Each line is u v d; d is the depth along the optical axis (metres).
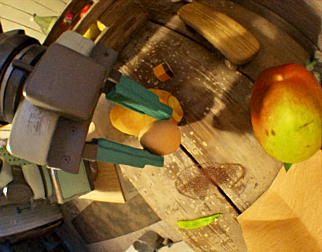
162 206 0.214
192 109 0.202
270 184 0.137
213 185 0.179
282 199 0.100
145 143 0.121
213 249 0.160
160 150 0.125
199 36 0.190
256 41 0.117
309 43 0.088
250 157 0.158
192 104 0.203
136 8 0.201
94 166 0.545
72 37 0.064
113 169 0.519
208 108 0.191
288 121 0.054
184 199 0.198
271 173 0.138
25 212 1.423
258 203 0.133
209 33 0.147
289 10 0.076
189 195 0.195
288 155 0.061
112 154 0.090
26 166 0.305
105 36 0.220
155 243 0.983
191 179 0.196
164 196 0.214
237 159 0.167
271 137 0.072
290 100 0.052
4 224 0.777
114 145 0.093
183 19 0.173
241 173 0.162
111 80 0.094
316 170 0.057
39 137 0.052
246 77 0.165
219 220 0.167
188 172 0.199
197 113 0.199
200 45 0.199
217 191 0.176
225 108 0.179
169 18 0.227
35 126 0.051
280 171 0.127
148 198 0.228
